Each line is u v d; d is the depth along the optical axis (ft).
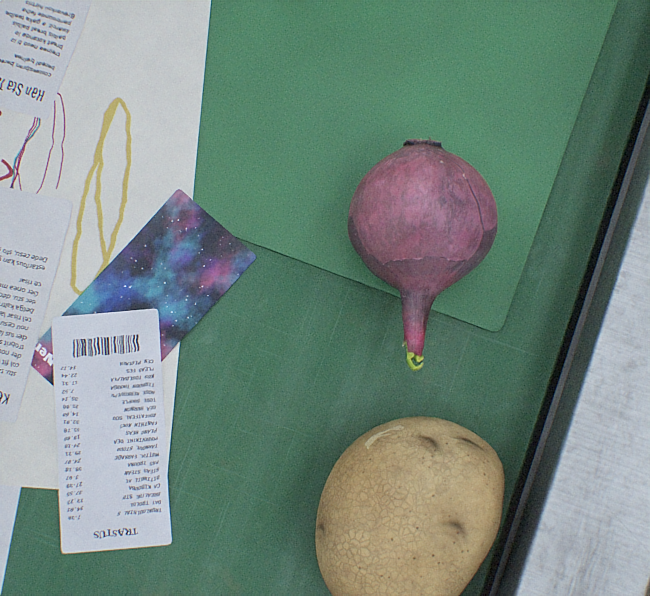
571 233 1.866
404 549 1.558
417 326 1.693
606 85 1.913
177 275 1.856
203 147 1.893
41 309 1.848
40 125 1.907
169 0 1.943
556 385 1.856
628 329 1.670
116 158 1.890
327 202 1.873
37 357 1.833
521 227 1.862
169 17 1.937
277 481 1.797
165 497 1.786
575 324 1.882
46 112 1.910
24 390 1.825
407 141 1.756
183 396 1.823
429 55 1.919
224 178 1.883
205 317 1.847
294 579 1.769
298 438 1.809
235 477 1.799
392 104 1.904
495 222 1.707
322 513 1.645
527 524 1.690
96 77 1.921
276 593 1.765
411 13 1.933
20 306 1.848
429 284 1.688
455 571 1.580
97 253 1.865
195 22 1.931
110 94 1.914
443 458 1.592
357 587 1.580
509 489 1.791
